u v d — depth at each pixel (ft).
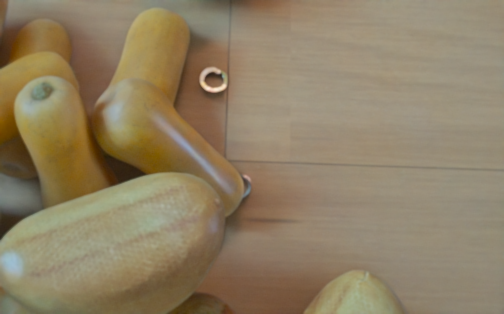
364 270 2.433
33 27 2.782
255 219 2.724
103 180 2.560
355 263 2.680
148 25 2.797
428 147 2.835
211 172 2.571
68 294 2.215
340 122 2.860
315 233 2.713
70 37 2.837
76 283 2.218
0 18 2.772
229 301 2.624
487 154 2.831
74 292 2.215
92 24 2.972
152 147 2.472
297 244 2.698
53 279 2.220
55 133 2.380
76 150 2.442
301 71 2.927
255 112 2.864
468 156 2.827
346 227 2.723
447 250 2.704
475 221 2.743
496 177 2.802
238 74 2.916
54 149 2.409
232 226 2.714
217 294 2.631
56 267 2.231
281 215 2.732
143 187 2.313
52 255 2.240
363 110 2.879
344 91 2.903
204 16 2.997
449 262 2.690
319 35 2.982
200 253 2.249
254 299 2.628
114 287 2.222
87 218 2.278
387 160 2.813
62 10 2.990
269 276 2.657
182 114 2.854
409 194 2.771
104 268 2.226
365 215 2.740
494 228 2.736
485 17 3.028
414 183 2.786
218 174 2.585
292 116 2.863
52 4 2.998
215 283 2.644
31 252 2.242
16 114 2.401
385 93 2.905
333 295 2.387
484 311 2.635
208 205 2.273
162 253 2.232
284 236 2.706
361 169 2.799
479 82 2.931
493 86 2.927
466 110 2.890
